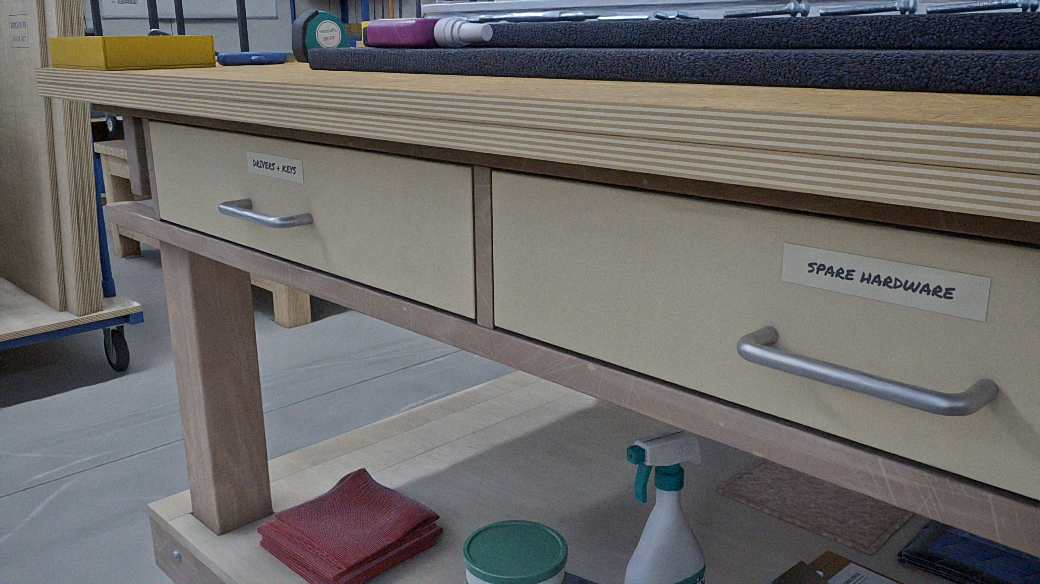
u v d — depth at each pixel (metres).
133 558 1.685
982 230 0.430
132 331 2.985
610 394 0.630
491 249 0.692
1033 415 0.430
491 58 0.820
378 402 2.387
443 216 0.725
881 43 0.649
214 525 1.316
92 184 2.427
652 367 0.597
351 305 0.852
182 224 1.093
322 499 1.319
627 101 0.514
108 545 1.729
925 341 0.461
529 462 1.521
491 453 1.555
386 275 0.800
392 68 0.926
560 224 0.632
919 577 1.190
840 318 0.492
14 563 1.673
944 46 0.620
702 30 0.749
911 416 0.474
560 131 0.546
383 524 1.250
